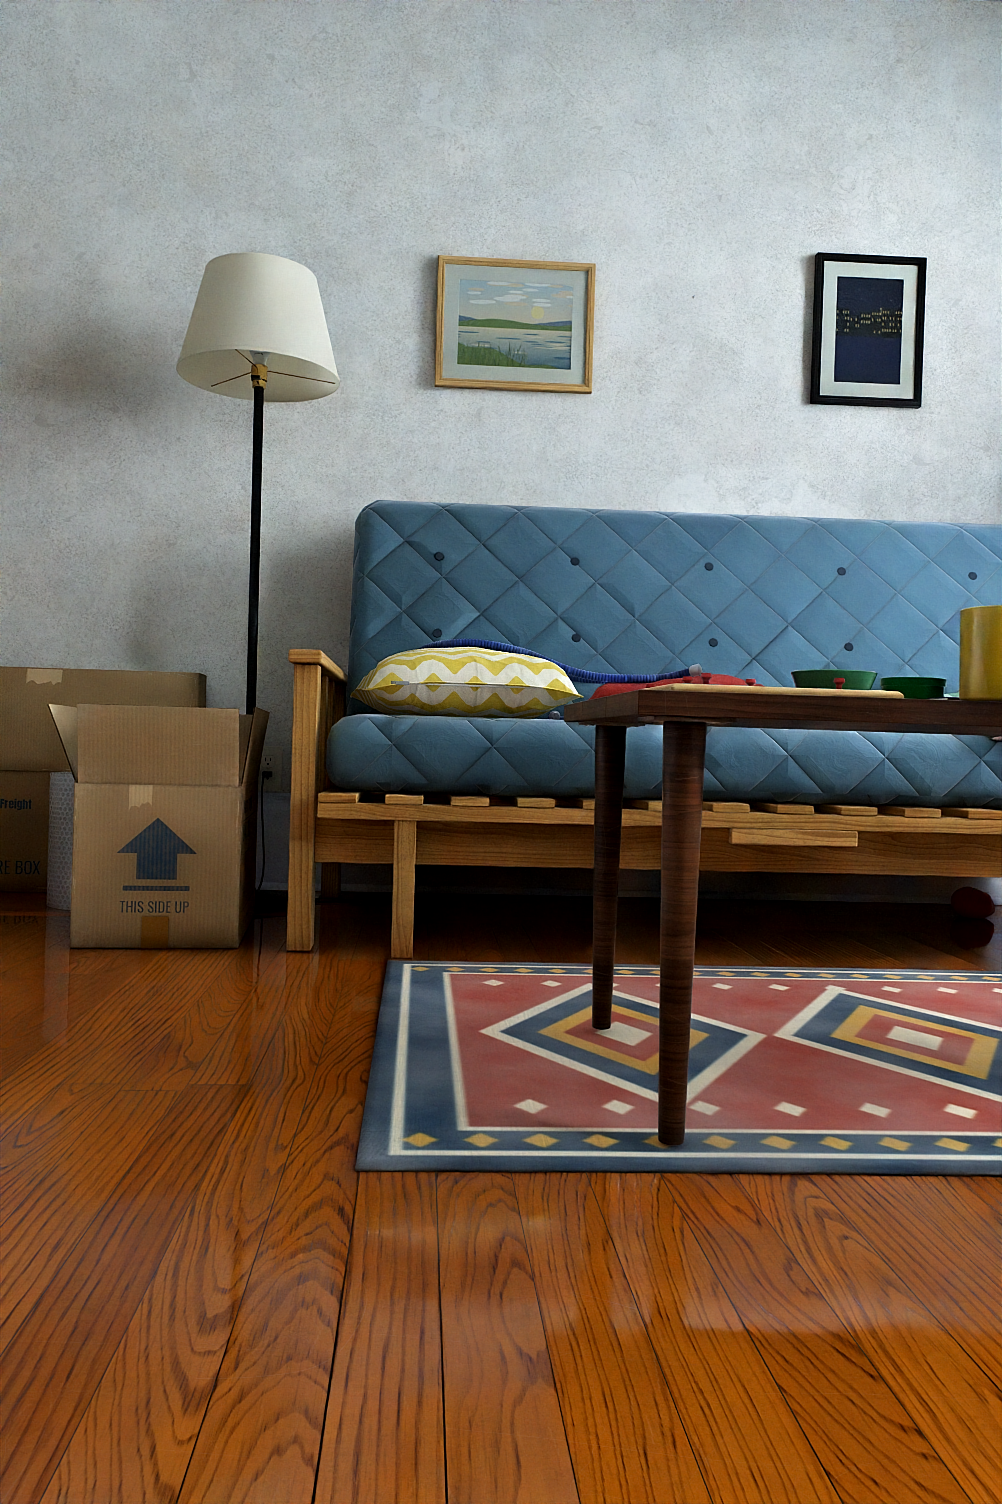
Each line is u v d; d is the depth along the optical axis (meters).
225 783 2.099
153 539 2.938
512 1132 1.134
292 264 2.579
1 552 2.914
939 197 3.059
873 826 2.094
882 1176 1.058
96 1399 0.671
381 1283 0.821
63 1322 0.757
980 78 3.064
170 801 2.087
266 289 2.529
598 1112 1.204
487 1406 0.674
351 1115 1.185
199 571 2.945
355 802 2.034
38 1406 0.663
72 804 2.636
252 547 2.667
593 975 1.540
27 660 2.920
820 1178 1.048
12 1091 1.237
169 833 2.087
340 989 1.783
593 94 3.000
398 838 2.047
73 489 2.924
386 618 2.667
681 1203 0.980
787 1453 0.638
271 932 2.292
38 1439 0.633
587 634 2.689
